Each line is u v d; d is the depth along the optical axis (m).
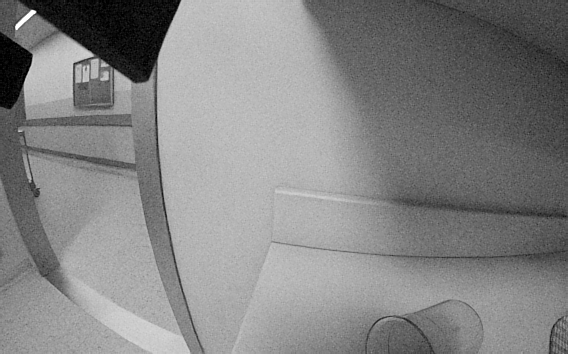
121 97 2.359
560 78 0.158
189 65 0.277
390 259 0.281
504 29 0.169
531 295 0.154
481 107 0.219
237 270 0.376
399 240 0.278
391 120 0.253
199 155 0.317
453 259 0.267
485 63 0.198
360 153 0.274
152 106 0.299
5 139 0.612
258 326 0.176
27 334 0.467
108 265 1.157
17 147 0.696
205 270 0.393
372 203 0.269
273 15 0.238
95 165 2.819
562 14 0.079
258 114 0.283
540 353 0.080
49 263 0.907
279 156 0.295
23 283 0.713
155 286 1.099
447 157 0.251
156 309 0.943
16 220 0.696
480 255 0.259
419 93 0.235
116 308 0.865
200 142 0.310
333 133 0.273
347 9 0.220
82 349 0.563
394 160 0.268
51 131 2.891
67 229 1.381
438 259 0.272
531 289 0.164
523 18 0.125
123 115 2.407
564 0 0.064
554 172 0.205
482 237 0.250
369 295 0.217
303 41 0.243
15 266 0.719
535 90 0.183
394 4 0.205
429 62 0.220
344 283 0.238
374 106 0.252
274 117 0.280
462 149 0.242
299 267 0.265
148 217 0.371
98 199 2.007
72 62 2.346
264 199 0.319
